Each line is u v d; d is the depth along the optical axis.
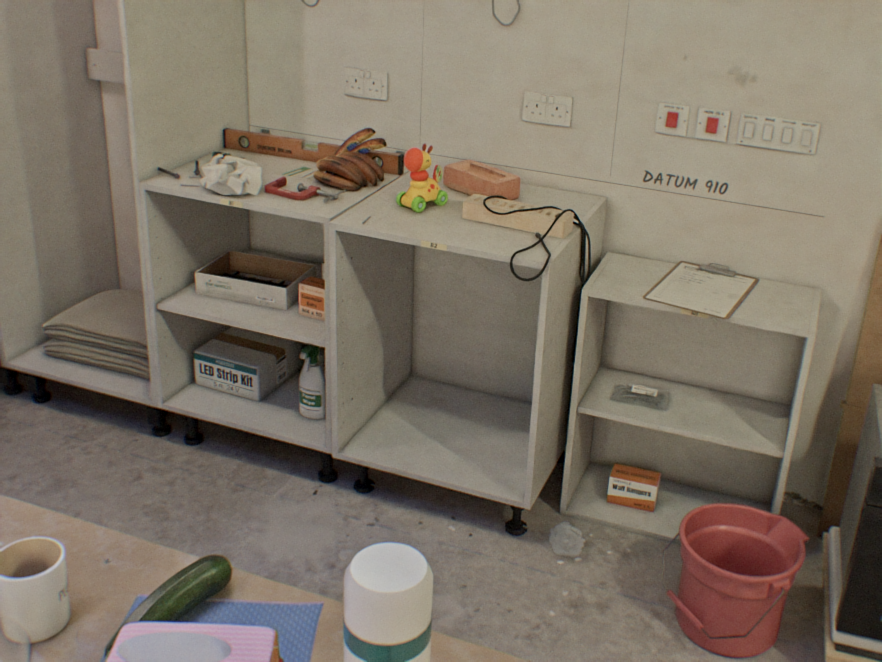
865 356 2.739
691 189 2.824
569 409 2.954
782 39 2.600
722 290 2.689
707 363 2.919
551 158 2.939
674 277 2.755
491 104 2.946
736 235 2.824
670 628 2.524
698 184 2.812
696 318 2.881
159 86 2.802
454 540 2.799
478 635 2.465
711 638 2.434
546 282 2.442
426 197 2.707
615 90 2.801
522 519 2.905
